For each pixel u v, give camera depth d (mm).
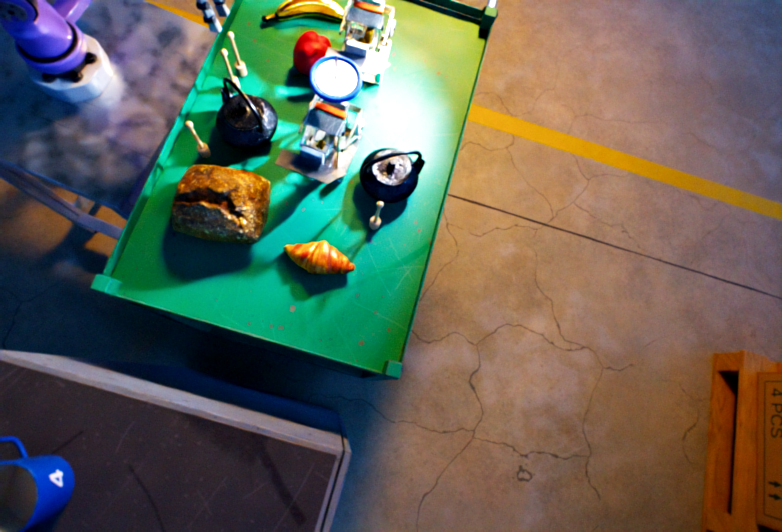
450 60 1008
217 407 728
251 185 805
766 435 1501
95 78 933
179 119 872
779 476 1424
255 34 965
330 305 836
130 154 940
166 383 863
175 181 861
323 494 644
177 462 632
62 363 716
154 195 849
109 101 965
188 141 885
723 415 1669
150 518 611
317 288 842
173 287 811
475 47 1025
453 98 984
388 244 880
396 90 971
